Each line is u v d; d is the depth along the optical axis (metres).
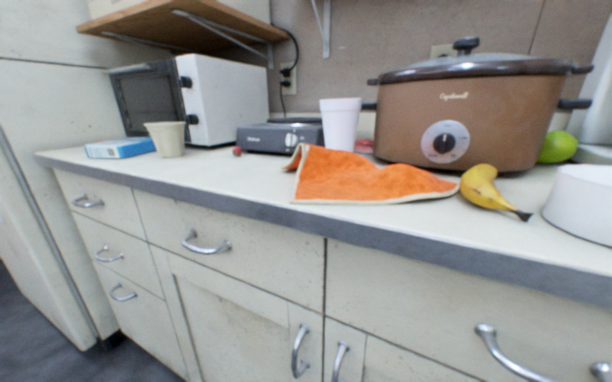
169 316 0.719
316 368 0.454
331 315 0.386
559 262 0.199
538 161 0.498
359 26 0.765
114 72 0.718
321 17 0.809
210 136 0.692
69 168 0.629
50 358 1.048
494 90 0.356
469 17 0.638
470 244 0.227
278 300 0.439
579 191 0.225
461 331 0.288
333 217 0.288
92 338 0.988
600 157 0.409
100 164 0.561
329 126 0.513
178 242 0.542
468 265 0.233
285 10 0.857
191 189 0.405
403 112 0.434
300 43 0.871
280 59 0.928
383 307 0.331
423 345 0.321
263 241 0.404
